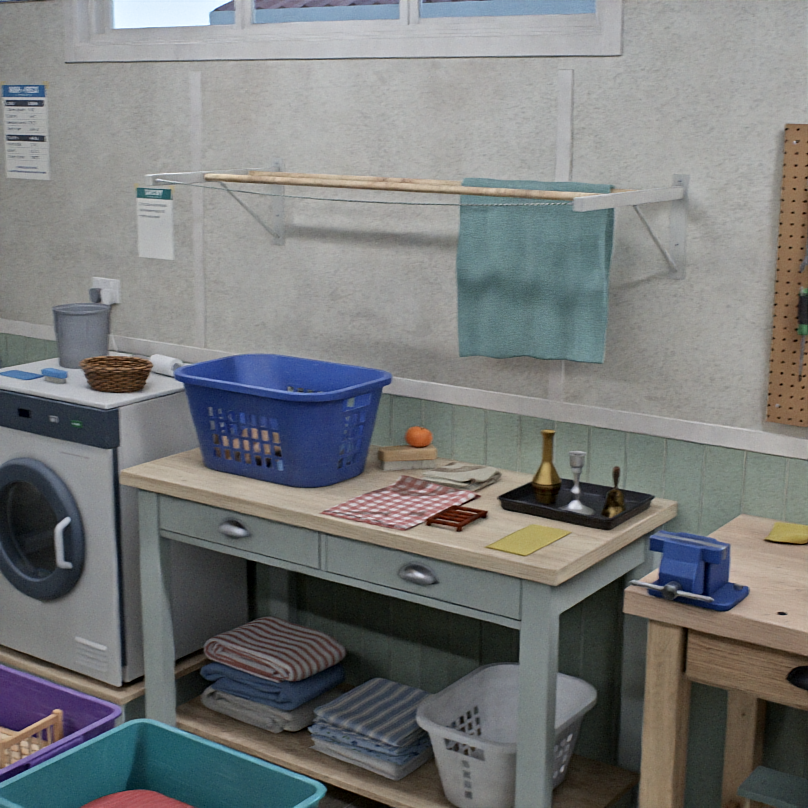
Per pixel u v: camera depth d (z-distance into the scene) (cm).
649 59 309.6
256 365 369.7
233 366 366.2
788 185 293.9
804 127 289.7
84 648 371.1
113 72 407.8
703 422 317.7
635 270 320.9
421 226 353.6
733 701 313.9
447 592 298.3
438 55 340.8
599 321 312.3
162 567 351.1
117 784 189.8
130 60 401.9
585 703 326.1
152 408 363.1
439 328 356.0
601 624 342.9
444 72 341.5
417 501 320.9
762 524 307.3
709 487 319.3
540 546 290.6
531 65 327.1
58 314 391.3
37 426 366.0
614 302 325.5
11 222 446.5
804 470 305.2
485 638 364.5
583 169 324.1
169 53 392.6
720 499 318.2
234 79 381.2
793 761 319.0
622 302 324.3
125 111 407.7
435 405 360.5
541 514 310.9
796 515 308.1
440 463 356.5
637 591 265.0
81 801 184.5
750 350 308.0
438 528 302.8
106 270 424.4
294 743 352.0
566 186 311.6
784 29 290.8
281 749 348.7
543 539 295.0
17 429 371.3
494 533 299.6
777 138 295.9
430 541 294.4
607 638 342.6
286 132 373.8
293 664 353.8
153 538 349.3
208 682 400.5
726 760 317.6
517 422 346.7
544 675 286.9
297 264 379.7
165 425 368.1
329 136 365.6
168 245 406.9
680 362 318.4
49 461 366.3
